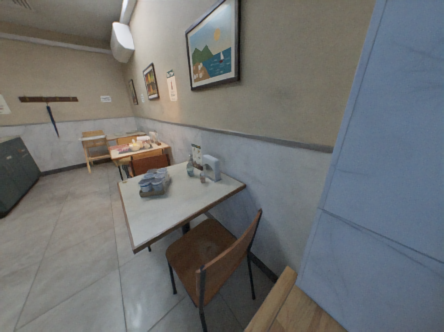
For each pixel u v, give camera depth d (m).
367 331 0.256
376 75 0.170
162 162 1.523
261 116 0.746
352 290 0.257
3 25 2.260
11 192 1.949
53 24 2.386
